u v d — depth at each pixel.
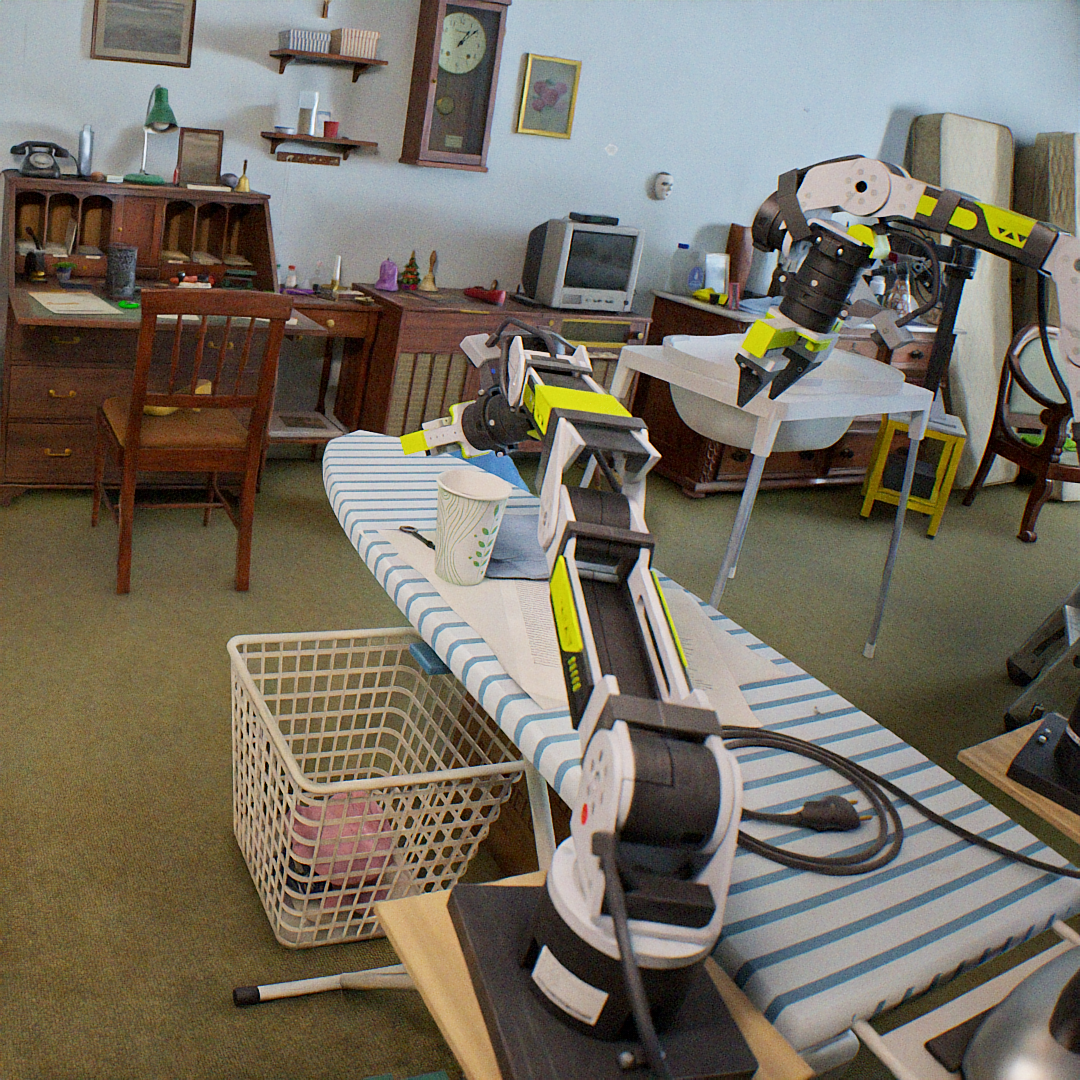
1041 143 3.878
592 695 0.493
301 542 2.970
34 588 2.554
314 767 1.885
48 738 1.925
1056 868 0.479
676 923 0.393
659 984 0.384
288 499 3.313
